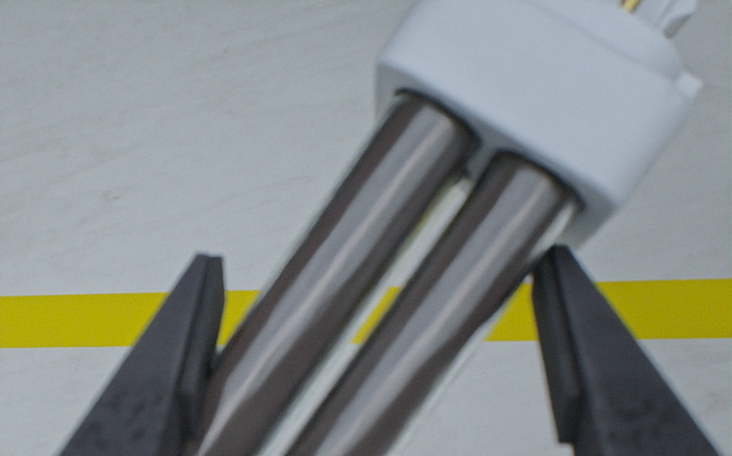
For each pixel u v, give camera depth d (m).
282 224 0.561
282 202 0.570
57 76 0.660
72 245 0.580
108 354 0.535
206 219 0.573
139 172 0.601
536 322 0.139
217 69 0.637
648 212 0.524
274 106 0.611
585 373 0.117
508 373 0.488
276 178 0.580
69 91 0.650
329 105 0.604
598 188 0.121
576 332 0.124
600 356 0.119
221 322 0.150
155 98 0.633
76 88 0.650
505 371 0.489
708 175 0.529
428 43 0.125
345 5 0.648
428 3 0.126
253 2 0.665
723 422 0.457
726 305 0.487
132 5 0.685
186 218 0.576
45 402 0.526
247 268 0.549
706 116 0.550
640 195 0.530
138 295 0.552
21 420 0.523
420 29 0.125
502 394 0.483
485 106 0.123
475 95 0.123
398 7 0.638
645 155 0.121
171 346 0.132
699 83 0.127
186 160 0.600
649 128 0.120
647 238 0.515
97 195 0.597
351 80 0.611
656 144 0.121
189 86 0.633
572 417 0.120
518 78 0.122
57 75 0.660
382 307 0.521
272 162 0.587
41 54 0.674
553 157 0.121
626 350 0.120
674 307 0.492
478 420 0.478
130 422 0.120
